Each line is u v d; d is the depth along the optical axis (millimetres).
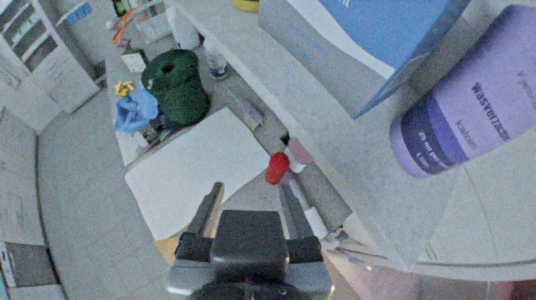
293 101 184
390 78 119
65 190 1254
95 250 1117
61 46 886
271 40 221
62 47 905
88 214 1227
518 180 94
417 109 135
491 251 150
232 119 689
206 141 649
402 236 141
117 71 762
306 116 179
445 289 878
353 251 793
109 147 1501
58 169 1316
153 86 456
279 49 215
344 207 608
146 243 1240
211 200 160
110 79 739
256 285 58
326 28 143
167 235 516
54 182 1251
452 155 106
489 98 58
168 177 588
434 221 148
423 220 148
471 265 205
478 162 164
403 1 71
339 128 177
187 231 114
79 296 864
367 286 1247
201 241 94
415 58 112
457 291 736
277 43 220
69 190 1265
